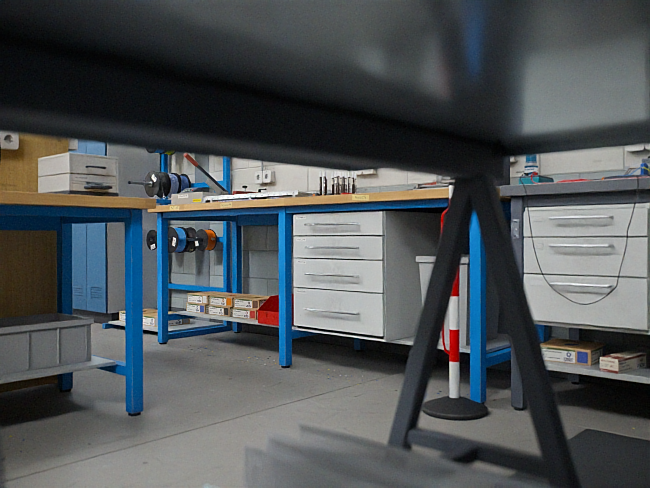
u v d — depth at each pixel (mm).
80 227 5275
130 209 2483
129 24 535
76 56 607
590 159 3031
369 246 3025
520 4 492
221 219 4521
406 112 919
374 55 629
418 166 1040
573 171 3085
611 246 2282
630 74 707
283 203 3319
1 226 2684
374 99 831
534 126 1040
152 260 5326
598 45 599
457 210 1235
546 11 507
